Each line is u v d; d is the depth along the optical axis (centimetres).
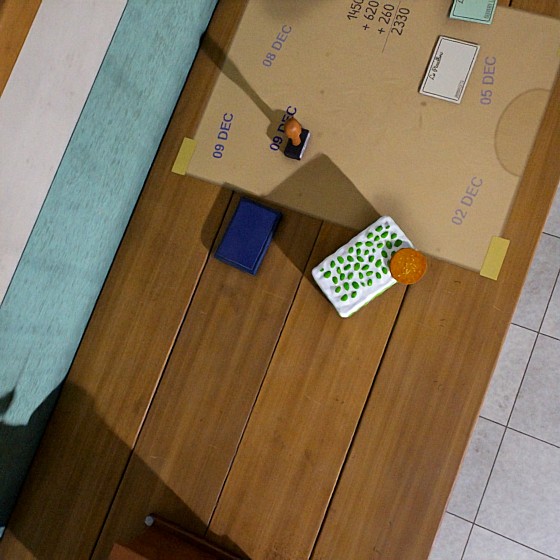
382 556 68.6
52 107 57.8
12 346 65.3
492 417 151.7
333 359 73.2
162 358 77.5
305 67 79.9
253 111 80.3
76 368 79.6
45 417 78.5
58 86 57.5
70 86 59.3
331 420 72.1
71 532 76.2
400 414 70.7
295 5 81.6
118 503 75.6
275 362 74.5
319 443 71.9
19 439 73.9
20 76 52.1
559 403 149.2
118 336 79.1
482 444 151.2
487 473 149.9
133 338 78.7
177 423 75.8
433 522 68.2
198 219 79.5
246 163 79.4
